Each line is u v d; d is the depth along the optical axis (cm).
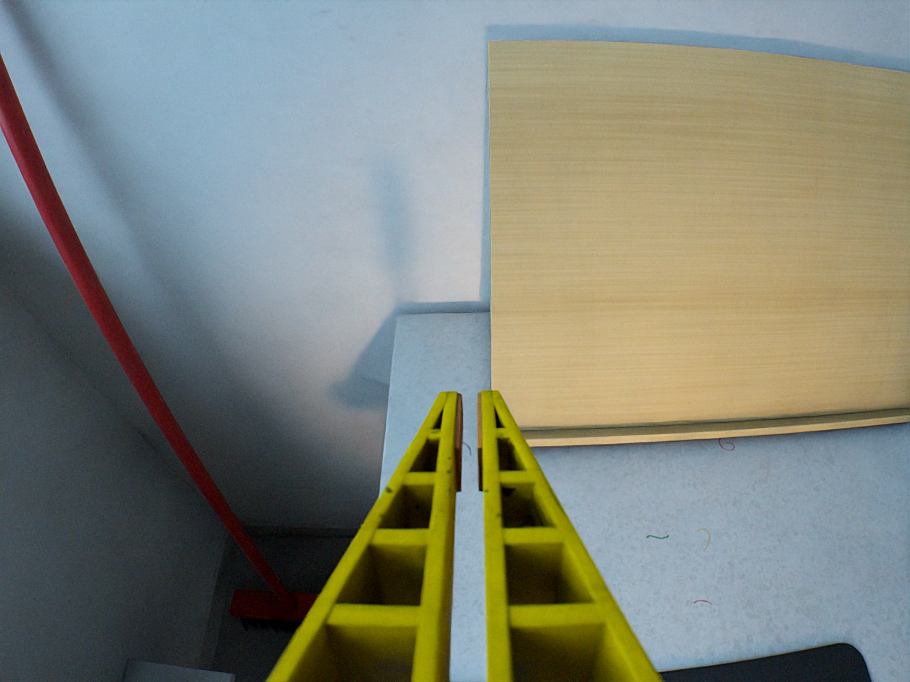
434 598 6.1
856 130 34.9
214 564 106.5
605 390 43.5
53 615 57.8
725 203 37.5
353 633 5.8
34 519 57.3
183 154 43.4
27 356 58.5
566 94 34.9
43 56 35.1
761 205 37.4
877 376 42.8
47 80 36.7
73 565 63.5
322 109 40.7
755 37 35.2
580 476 43.1
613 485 42.4
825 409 44.1
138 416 78.7
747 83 34.1
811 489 40.7
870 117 34.4
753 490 41.2
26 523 55.8
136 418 79.2
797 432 44.7
